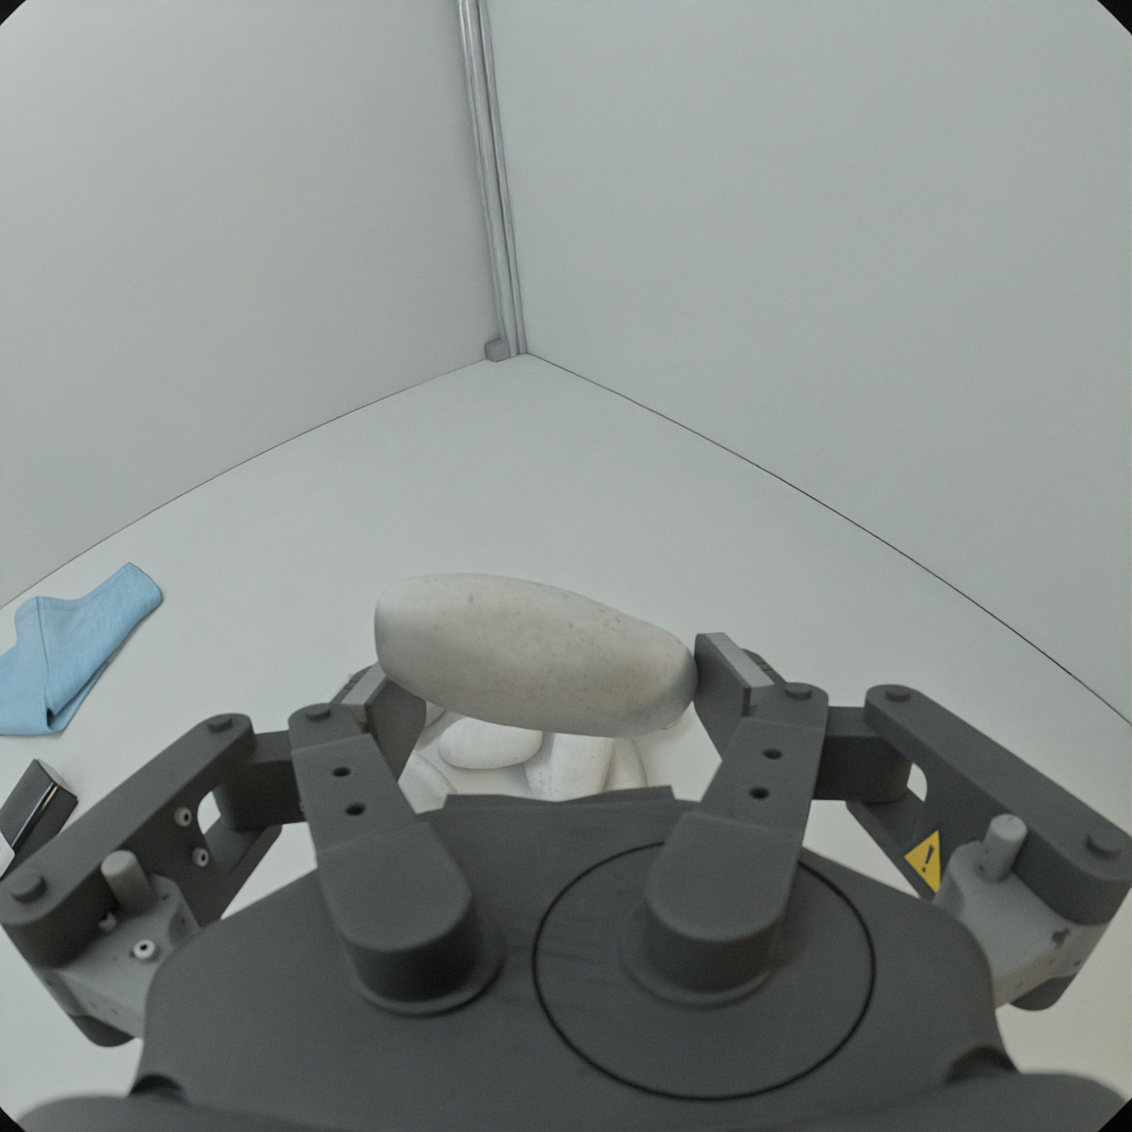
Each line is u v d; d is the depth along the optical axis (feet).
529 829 0.191
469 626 0.322
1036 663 1.056
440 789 0.918
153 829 0.172
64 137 0.905
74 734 1.112
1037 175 0.597
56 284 1.195
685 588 1.375
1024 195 0.647
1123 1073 0.312
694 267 1.524
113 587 1.558
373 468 1.937
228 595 1.494
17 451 1.376
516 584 0.356
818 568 1.385
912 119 0.740
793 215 1.146
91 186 1.087
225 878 0.214
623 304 1.889
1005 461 0.997
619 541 1.526
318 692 1.215
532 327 2.484
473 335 2.503
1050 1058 0.418
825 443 1.467
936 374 1.059
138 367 1.593
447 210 2.032
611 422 2.028
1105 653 0.896
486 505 1.700
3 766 1.006
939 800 0.196
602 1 1.087
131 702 1.200
